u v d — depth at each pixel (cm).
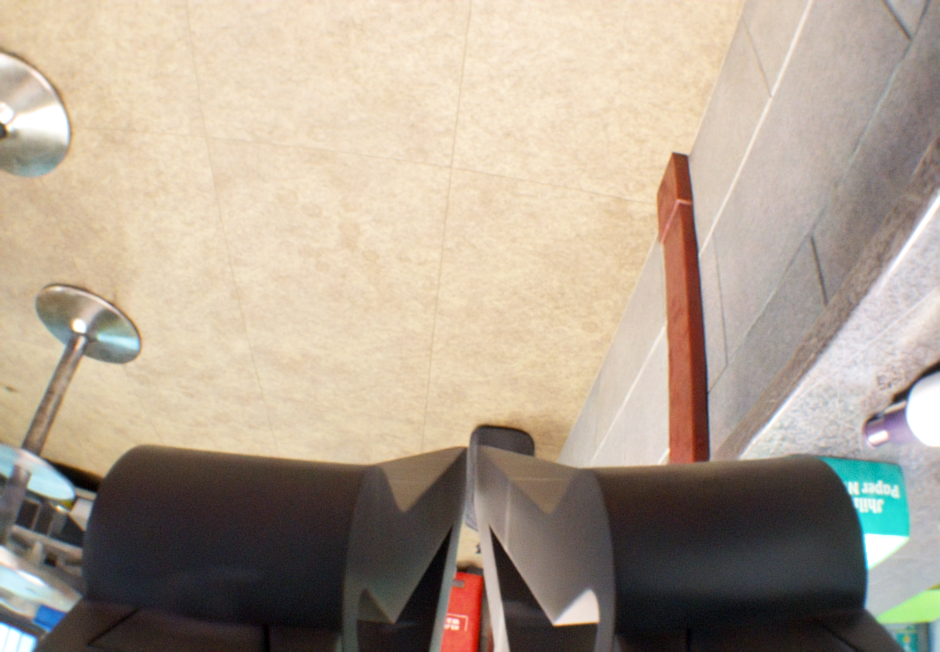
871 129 68.3
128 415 297.1
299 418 271.0
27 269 218.6
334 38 138.2
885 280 31.3
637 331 175.2
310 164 167.8
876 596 69.8
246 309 218.9
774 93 100.0
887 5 64.0
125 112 158.9
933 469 45.3
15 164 172.8
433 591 9.1
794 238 88.2
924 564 61.1
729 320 110.0
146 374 263.4
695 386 114.7
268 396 261.0
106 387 279.0
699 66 131.4
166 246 199.2
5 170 175.9
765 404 44.0
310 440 284.7
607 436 188.1
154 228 193.4
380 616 5.8
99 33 139.4
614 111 144.2
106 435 321.1
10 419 334.2
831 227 77.3
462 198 170.7
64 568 351.2
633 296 186.7
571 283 189.4
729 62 124.8
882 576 64.2
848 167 74.4
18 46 142.2
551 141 153.3
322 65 144.1
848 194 73.4
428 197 171.9
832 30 78.9
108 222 193.5
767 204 99.6
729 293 111.9
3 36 139.5
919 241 28.8
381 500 5.5
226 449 306.2
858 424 41.7
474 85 144.2
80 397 292.2
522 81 141.7
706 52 128.4
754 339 97.9
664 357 146.1
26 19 135.5
